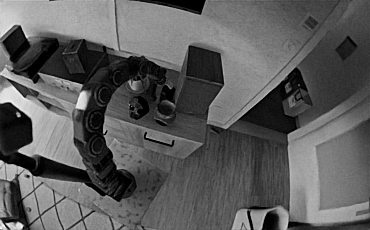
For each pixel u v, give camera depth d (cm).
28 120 14.0
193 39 74.8
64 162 102.9
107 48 89.0
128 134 91.1
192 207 110.9
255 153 148.2
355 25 73.0
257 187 129.5
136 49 88.1
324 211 74.5
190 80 57.2
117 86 31.5
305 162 124.2
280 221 83.4
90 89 26.3
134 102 67.4
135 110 68.4
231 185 126.6
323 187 89.7
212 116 140.9
